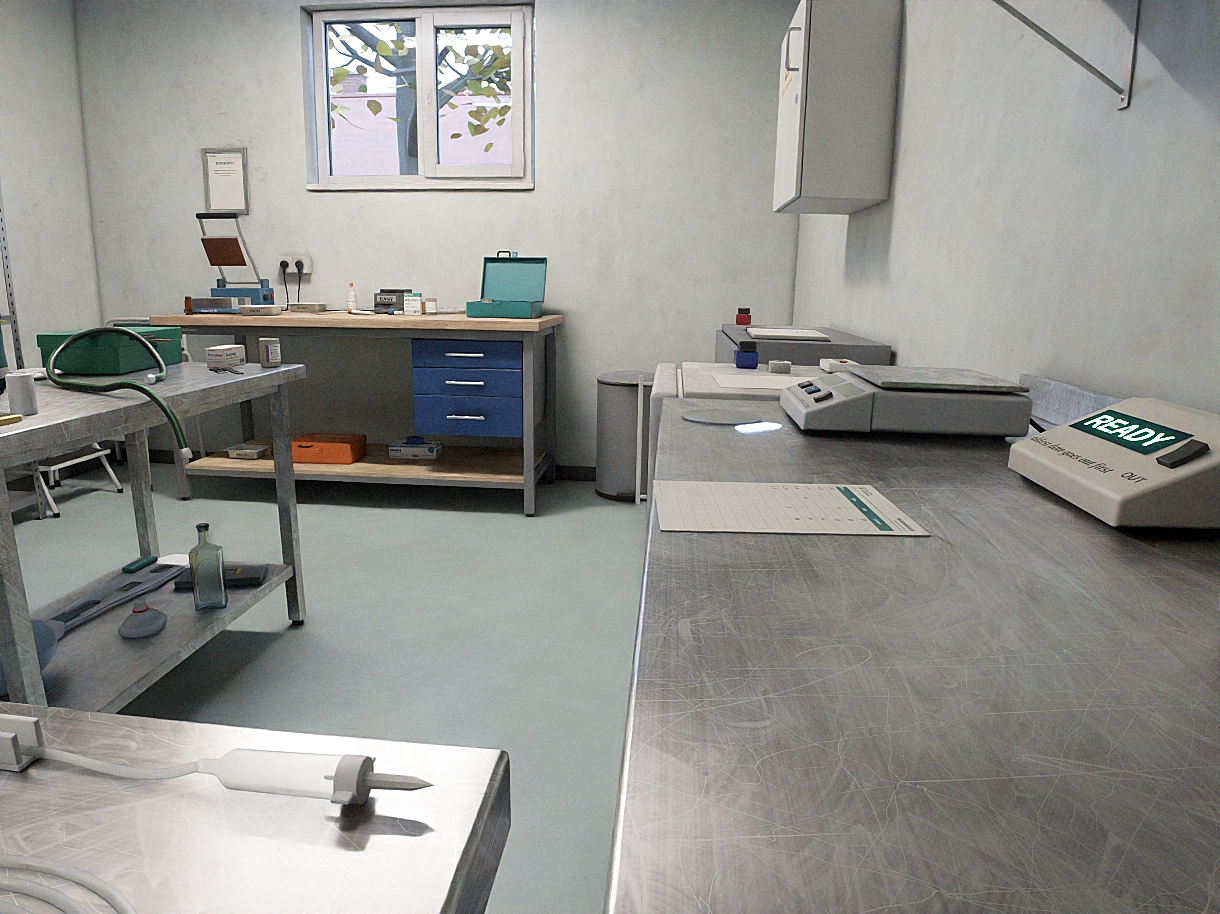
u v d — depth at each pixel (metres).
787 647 0.393
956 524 0.605
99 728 0.304
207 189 3.849
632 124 3.624
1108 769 0.290
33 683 1.271
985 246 1.425
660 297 3.804
